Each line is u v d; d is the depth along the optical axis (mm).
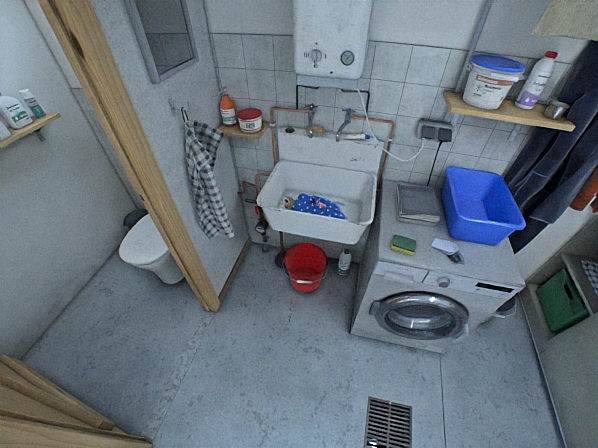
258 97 1338
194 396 1439
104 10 690
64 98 1554
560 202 1129
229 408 1402
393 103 1195
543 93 1000
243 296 1890
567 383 1257
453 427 1326
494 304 1118
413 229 1189
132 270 2032
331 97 1249
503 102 1019
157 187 1038
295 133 1364
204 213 1441
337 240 1367
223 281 1854
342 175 1525
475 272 1025
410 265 1071
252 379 1509
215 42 1190
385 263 1098
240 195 1884
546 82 899
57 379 1472
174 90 1036
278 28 1097
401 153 1359
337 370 1545
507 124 1121
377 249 1146
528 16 858
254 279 1989
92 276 1987
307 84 1026
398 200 1263
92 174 1847
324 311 1812
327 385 1487
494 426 1321
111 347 1616
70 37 653
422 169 1391
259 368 1552
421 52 1023
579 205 1145
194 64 1120
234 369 1546
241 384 1489
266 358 1594
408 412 1383
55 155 1571
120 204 2146
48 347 1601
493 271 1027
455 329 1259
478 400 1411
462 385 1468
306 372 1538
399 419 1448
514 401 1398
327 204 1500
